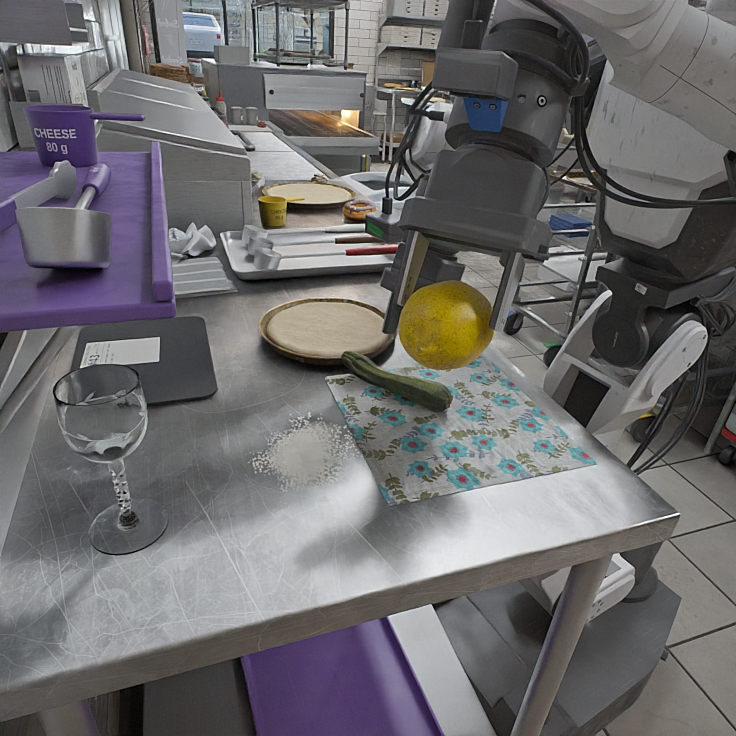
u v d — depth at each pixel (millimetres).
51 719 466
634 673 1189
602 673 1185
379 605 491
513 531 553
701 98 400
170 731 959
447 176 424
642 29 373
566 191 6498
